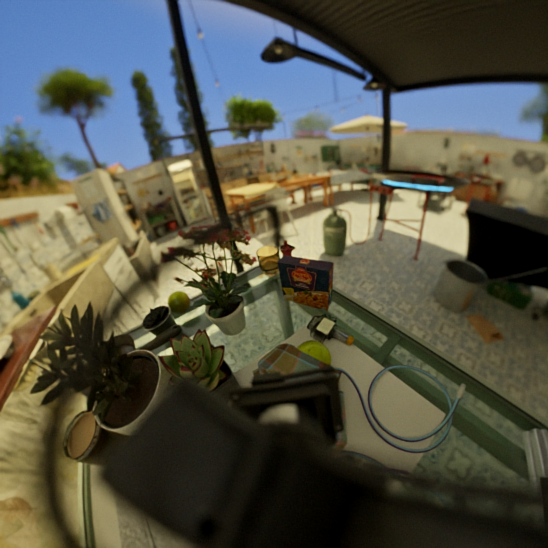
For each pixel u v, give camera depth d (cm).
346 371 30.0
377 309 132.3
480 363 73.2
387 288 149.3
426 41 73.1
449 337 95.3
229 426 5.0
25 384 15.0
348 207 373.1
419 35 70.2
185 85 73.2
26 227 70.2
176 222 459.5
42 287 75.5
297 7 65.9
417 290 139.2
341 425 13.7
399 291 143.1
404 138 444.2
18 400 12.2
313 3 61.0
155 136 480.3
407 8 47.4
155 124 460.2
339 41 100.9
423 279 149.0
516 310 89.4
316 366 25.8
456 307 106.8
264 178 506.2
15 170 131.2
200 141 96.9
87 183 158.8
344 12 66.5
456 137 317.8
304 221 326.8
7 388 11.9
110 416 16.0
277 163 563.4
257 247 260.9
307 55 105.3
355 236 245.8
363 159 613.3
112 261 114.1
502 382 58.4
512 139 203.0
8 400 10.5
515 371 58.6
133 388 19.9
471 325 96.2
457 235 209.6
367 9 58.8
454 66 89.8
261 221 366.1
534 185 204.1
